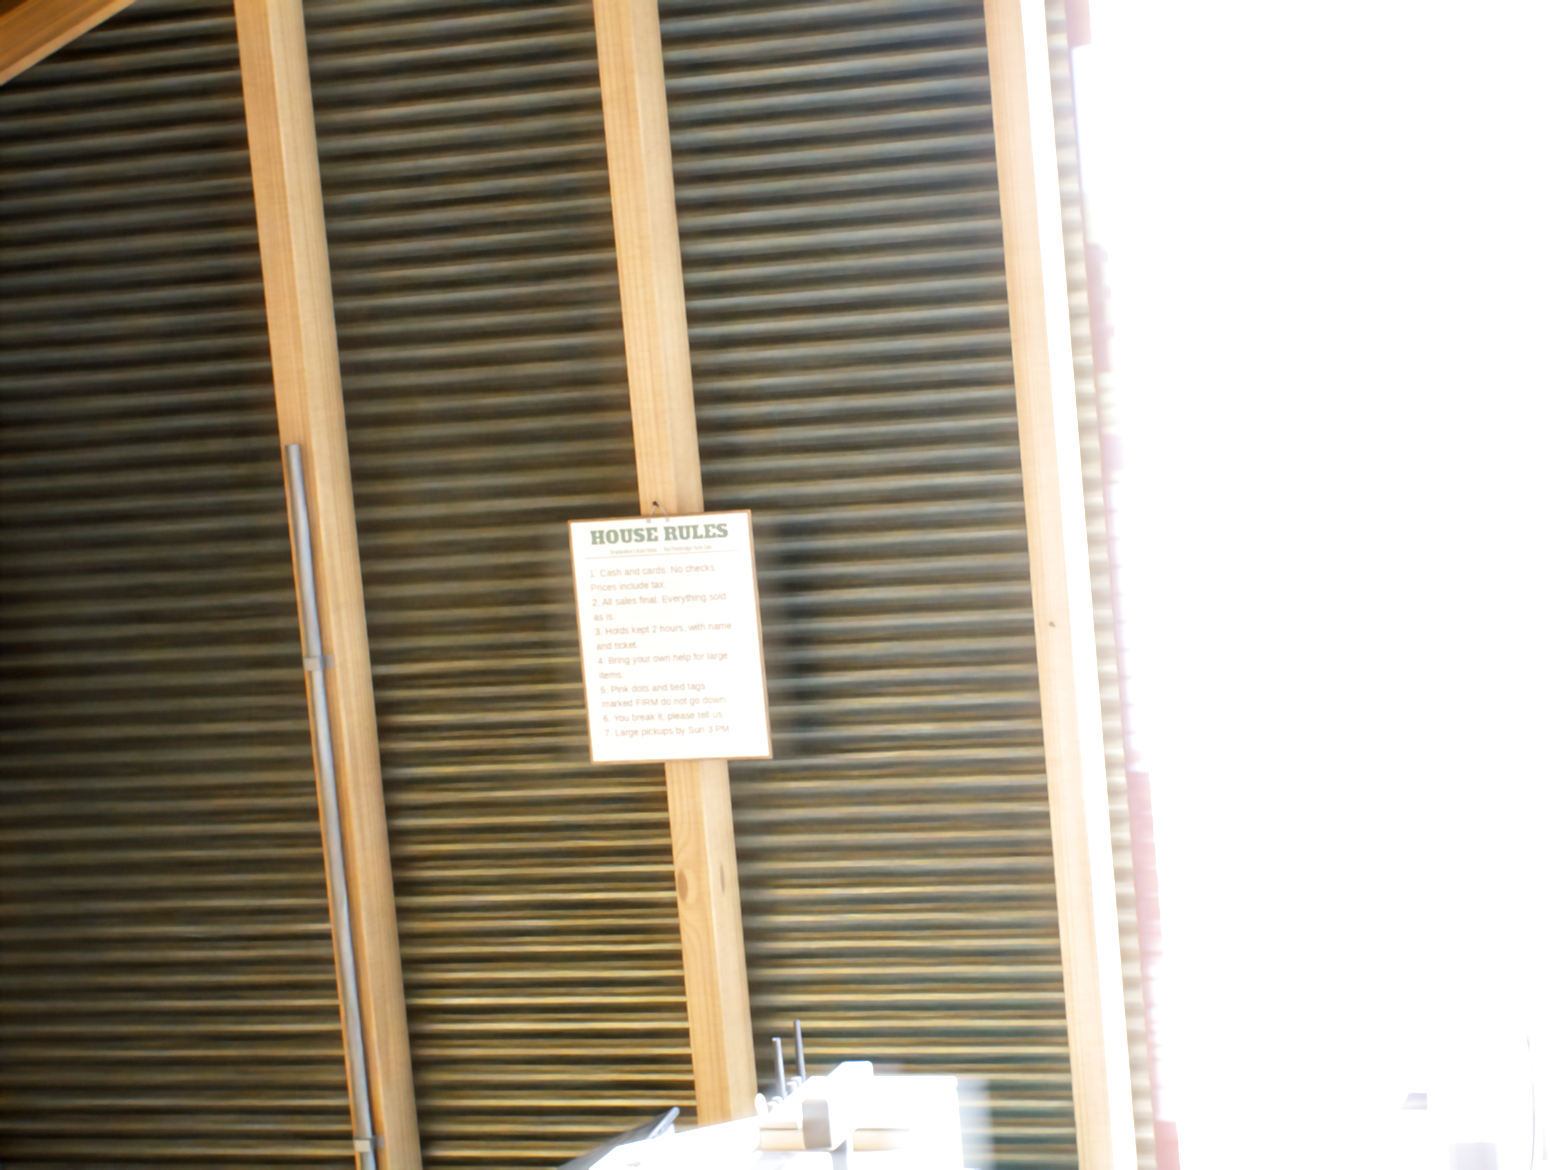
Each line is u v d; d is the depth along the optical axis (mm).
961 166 3849
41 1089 4403
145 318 4202
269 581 4202
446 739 4149
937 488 3913
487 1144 4207
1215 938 6873
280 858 4244
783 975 4047
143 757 4284
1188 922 5528
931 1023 3995
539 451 4059
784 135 3916
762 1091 4081
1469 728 7631
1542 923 6315
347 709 4099
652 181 3893
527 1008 4163
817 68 3889
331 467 4091
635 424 3918
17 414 4282
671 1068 4114
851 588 3958
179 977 4310
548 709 4101
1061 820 3817
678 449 3930
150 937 4319
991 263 3859
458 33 4029
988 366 3870
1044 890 3929
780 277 3940
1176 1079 3942
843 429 3934
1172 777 5470
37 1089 4405
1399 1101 5872
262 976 4272
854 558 3954
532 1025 4161
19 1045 4404
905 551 3936
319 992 4254
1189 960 6702
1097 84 3819
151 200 4186
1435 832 7669
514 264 4039
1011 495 3883
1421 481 7676
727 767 4037
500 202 4035
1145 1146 3937
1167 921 3938
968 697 3928
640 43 3879
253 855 4253
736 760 4030
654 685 3948
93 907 4335
